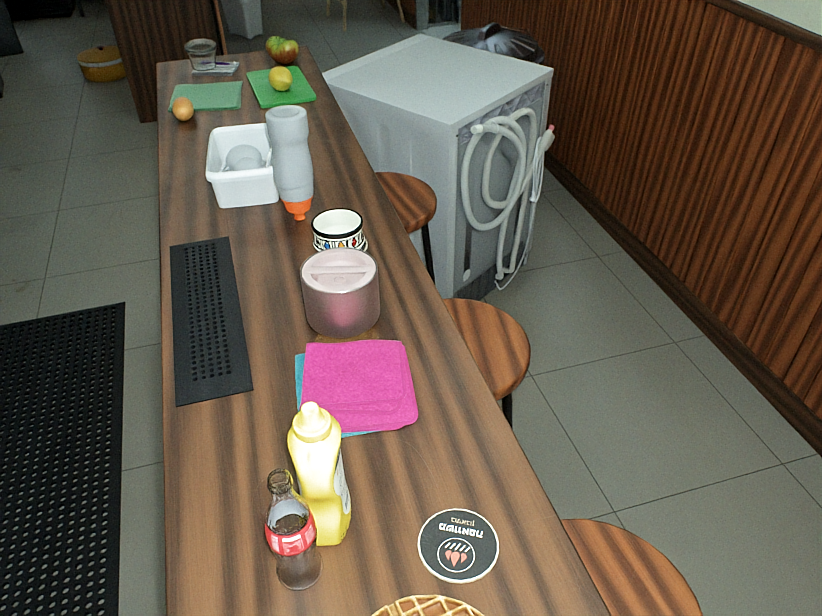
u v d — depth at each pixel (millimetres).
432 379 983
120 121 4228
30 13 5798
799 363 2170
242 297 1138
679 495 2057
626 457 2170
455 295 2571
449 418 925
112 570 1894
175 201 1386
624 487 2082
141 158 3836
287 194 1257
